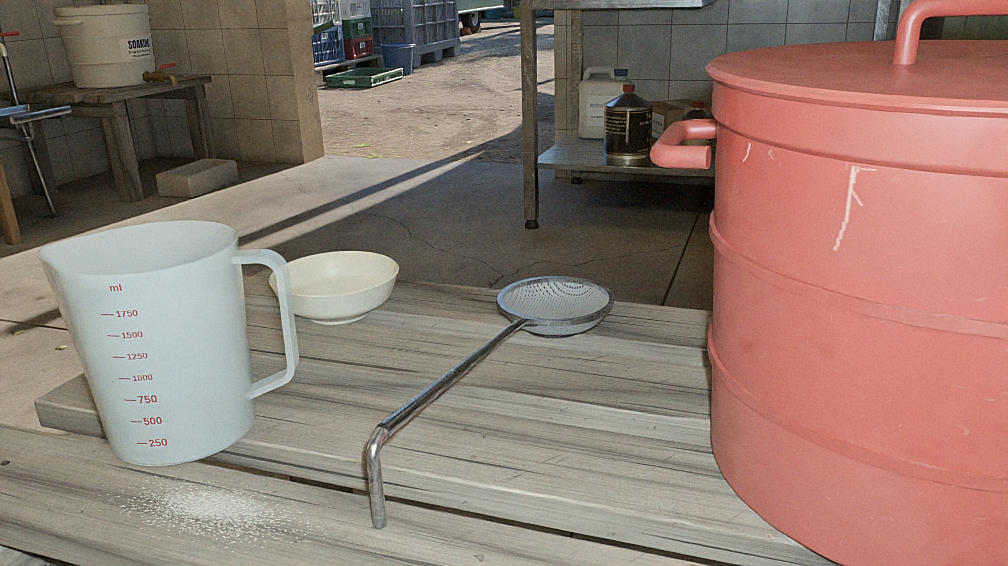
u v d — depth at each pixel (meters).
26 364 1.785
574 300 0.923
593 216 2.735
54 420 0.761
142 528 0.577
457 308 0.942
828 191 0.441
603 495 0.598
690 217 2.691
